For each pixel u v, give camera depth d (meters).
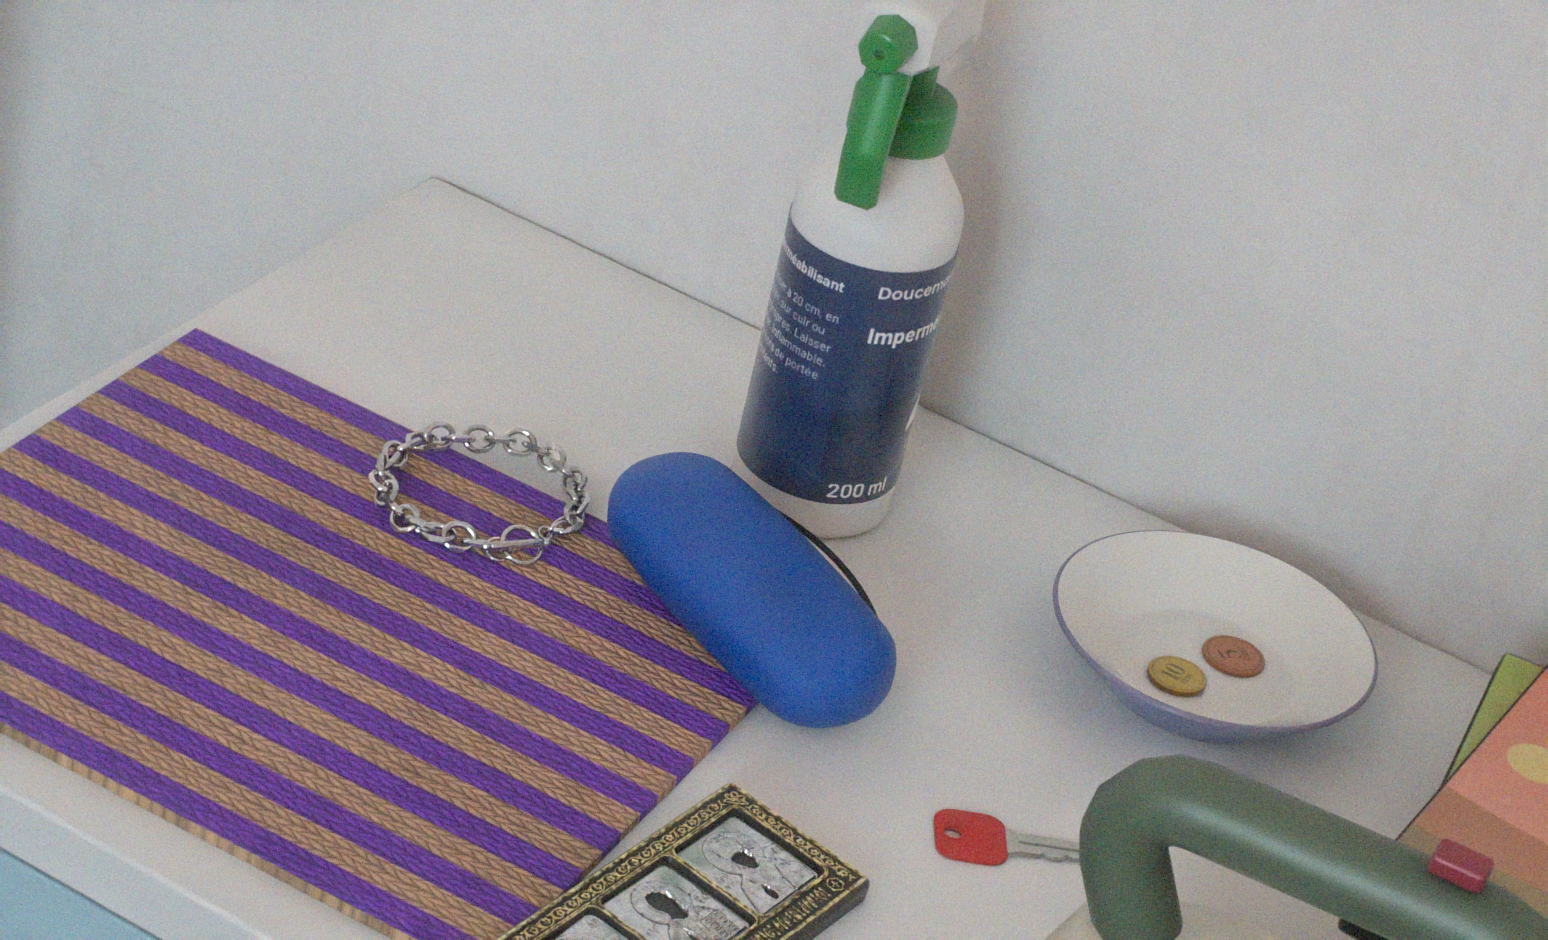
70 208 1.442
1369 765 1.137
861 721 1.102
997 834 1.064
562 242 1.314
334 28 1.335
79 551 1.087
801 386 1.149
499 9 1.292
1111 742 1.119
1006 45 1.193
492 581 1.117
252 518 1.120
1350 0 1.124
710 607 1.090
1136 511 1.237
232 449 1.150
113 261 1.442
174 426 1.154
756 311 1.291
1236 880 1.072
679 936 0.985
